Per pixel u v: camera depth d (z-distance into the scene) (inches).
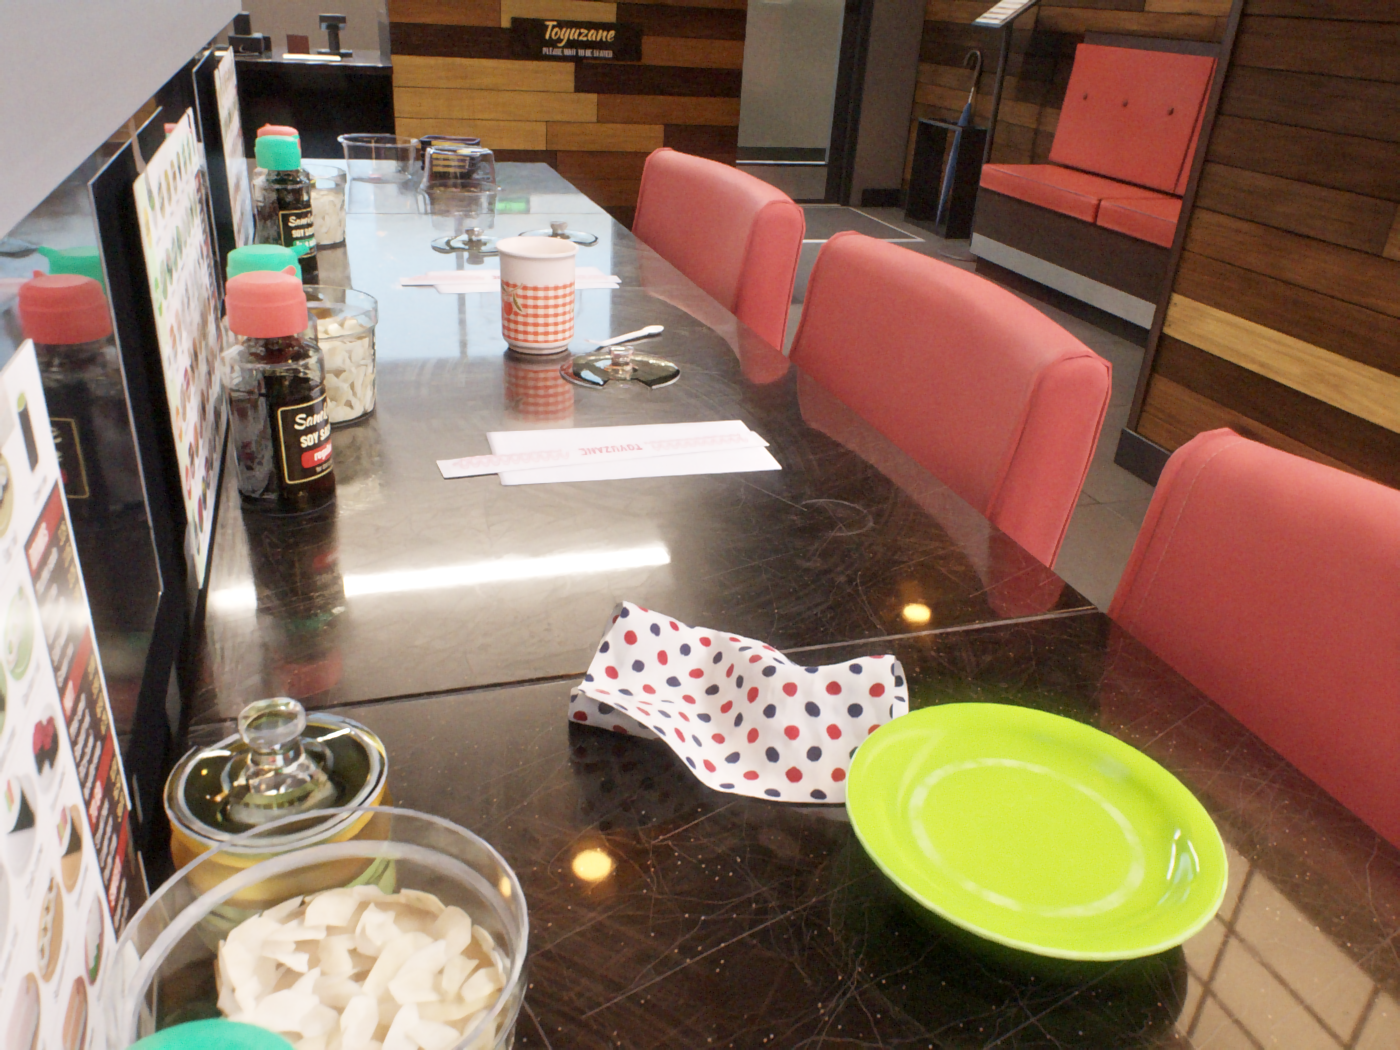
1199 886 16.28
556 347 41.14
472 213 64.56
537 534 27.88
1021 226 173.96
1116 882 16.79
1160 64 160.53
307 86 161.63
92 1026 12.09
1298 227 89.74
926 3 227.63
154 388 22.89
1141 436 108.99
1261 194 92.95
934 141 223.36
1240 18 93.35
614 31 150.34
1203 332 100.49
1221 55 95.37
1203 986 16.10
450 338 42.31
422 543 27.08
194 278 28.22
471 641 23.24
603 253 57.08
